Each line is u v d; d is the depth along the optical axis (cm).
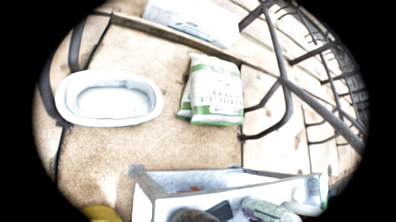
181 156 91.5
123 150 76.4
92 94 60.9
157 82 97.1
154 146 85.2
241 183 92.0
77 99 57.2
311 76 254.7
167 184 70.3
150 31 101.8
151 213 27.0
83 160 65.9
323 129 210.7
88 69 77.7
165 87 98.9
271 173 77.8
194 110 84.6
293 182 47.5
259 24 196.5
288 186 45.7
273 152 135.8
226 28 111.0
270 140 137.7
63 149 62.9
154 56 101.1
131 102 70.1
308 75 247.3
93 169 67.0
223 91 89.3
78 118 42.6
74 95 49.9
